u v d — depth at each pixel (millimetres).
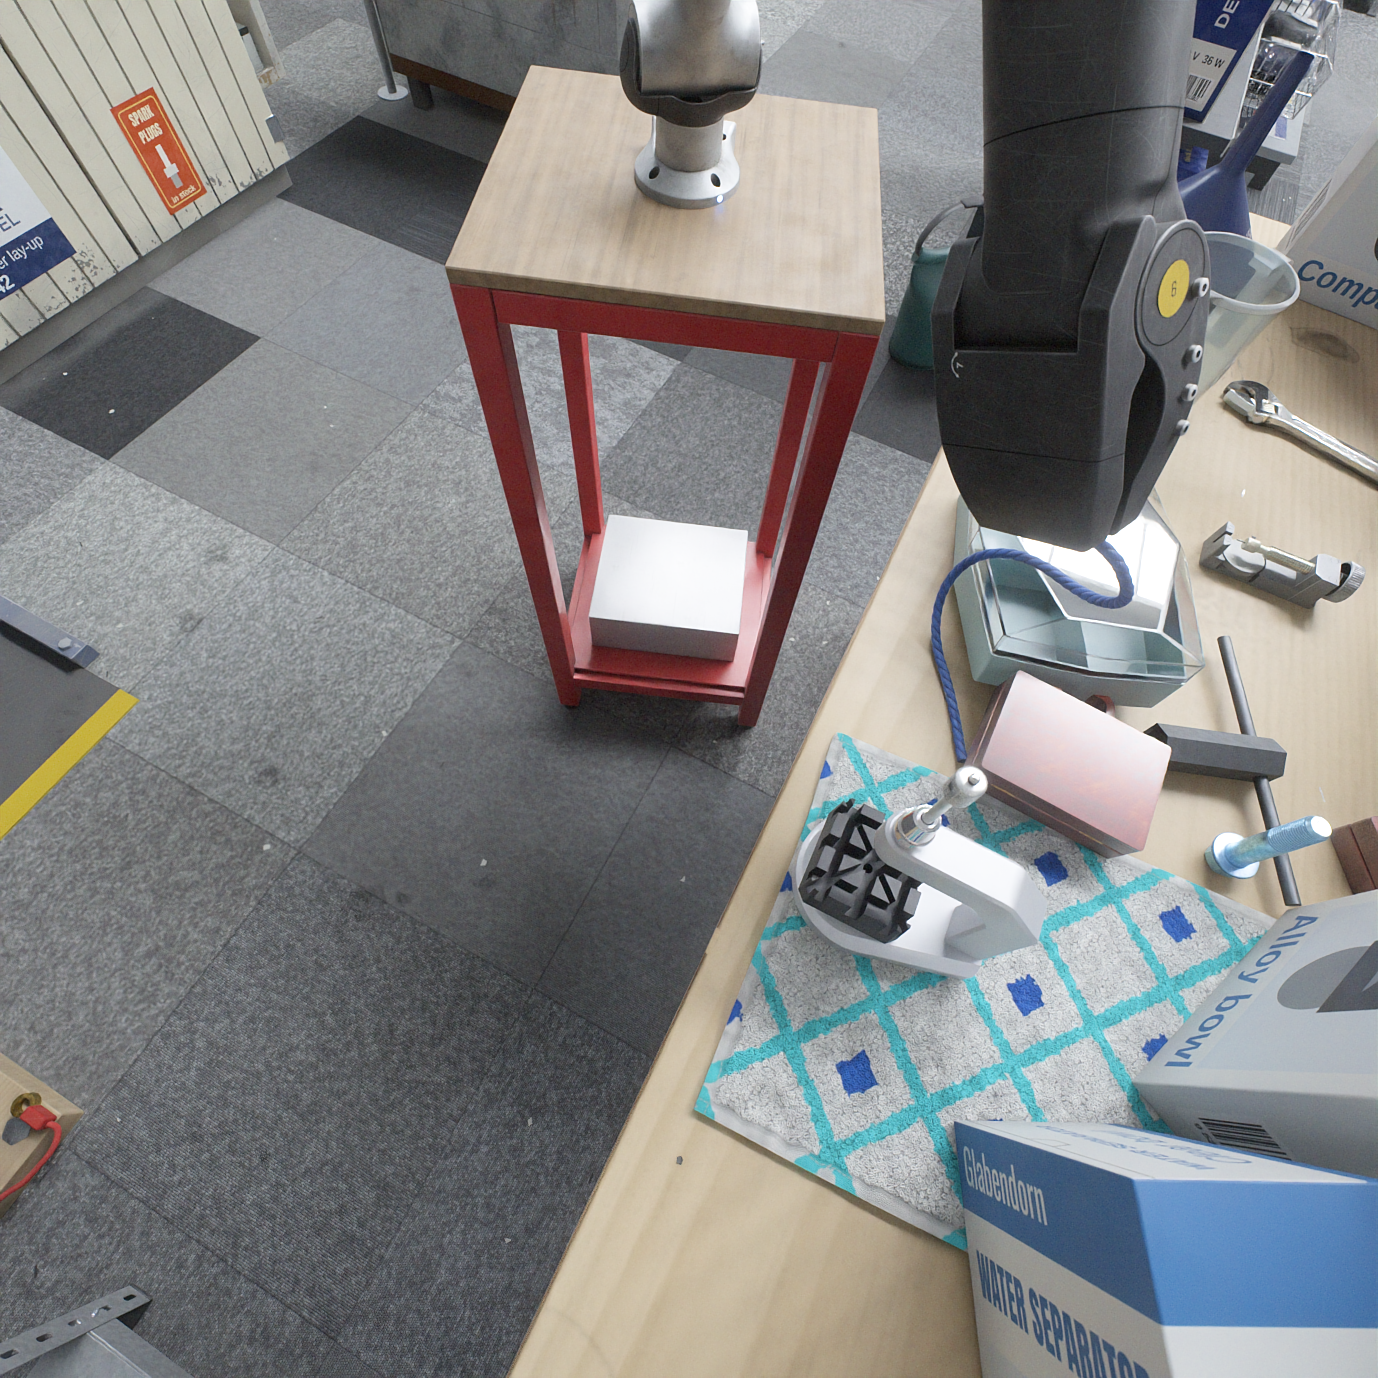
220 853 1262
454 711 1415
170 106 1781
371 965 1194
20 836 1253
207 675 1416
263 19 2323
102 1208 1026
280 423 1732
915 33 2919
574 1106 1120
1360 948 326
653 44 587
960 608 489
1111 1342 225
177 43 1735
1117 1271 223
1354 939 336
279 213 2109
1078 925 403
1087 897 410
